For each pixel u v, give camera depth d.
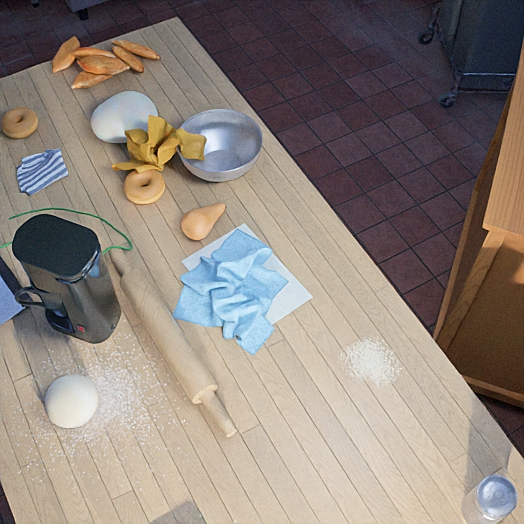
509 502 1.002
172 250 1.413
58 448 1.152
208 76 1.747
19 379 1.232
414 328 1.306
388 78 3.119
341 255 1.409
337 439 1.171
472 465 1.140
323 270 1.386
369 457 1.151
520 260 1.556
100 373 1.242
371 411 1.203
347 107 2.990
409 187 2.714
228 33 3.312
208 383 1.177
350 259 1.403
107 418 1.189
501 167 1.547
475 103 3.029
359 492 1.114
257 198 1.499
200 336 1.293
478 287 1.665
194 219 1.381
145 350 1.273
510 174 1.534
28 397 1.209
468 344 1.922
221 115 1.555
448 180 2.740
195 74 1.751
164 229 1.445
